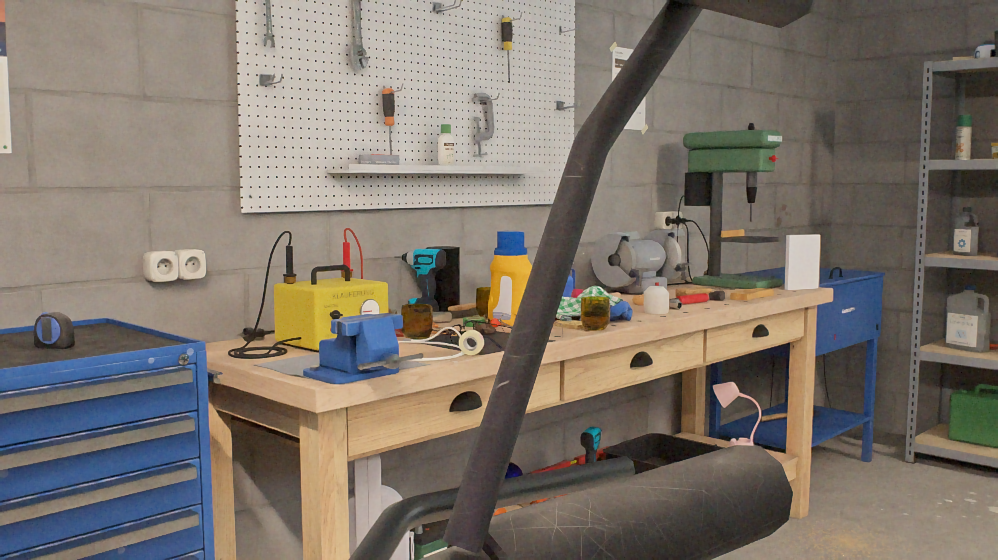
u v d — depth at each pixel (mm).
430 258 2601
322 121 2443
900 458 4221
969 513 3511
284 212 2408
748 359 4254
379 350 1808
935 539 3259
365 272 2615
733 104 3990
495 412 231
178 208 2195
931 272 4451
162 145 2154
